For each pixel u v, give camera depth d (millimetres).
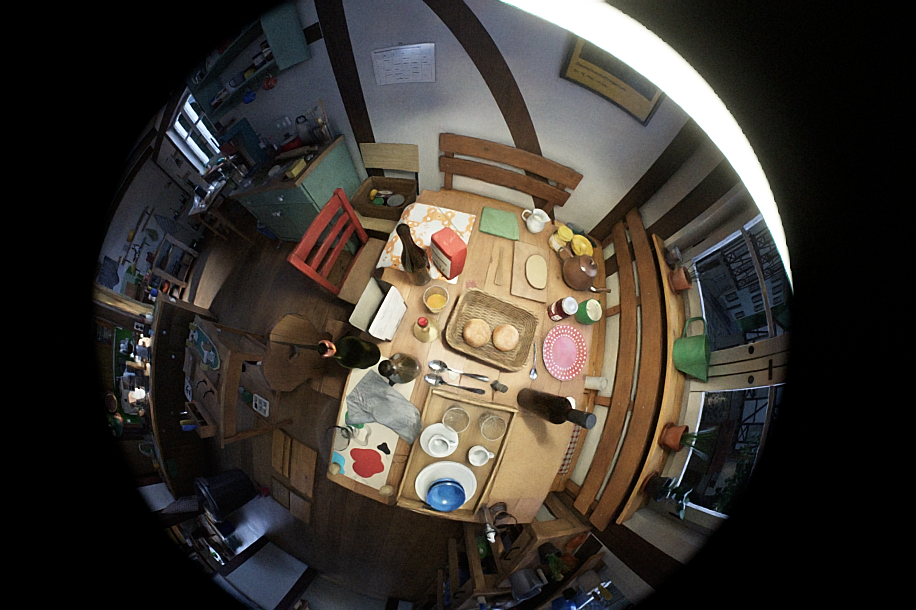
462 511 461
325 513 973
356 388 587
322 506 995
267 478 1003
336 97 525
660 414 349
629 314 713
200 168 702
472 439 545
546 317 648
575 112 409
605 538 246
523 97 448
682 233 376
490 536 320
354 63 334
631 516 225
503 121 605
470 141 741
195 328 576
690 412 258
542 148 673
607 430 620
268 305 1442
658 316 513
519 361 573
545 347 605
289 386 612
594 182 707
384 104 603
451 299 663
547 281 682
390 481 511
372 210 1018
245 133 492
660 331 490
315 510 971
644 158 393
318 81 391
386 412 554
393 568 793
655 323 526
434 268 686
